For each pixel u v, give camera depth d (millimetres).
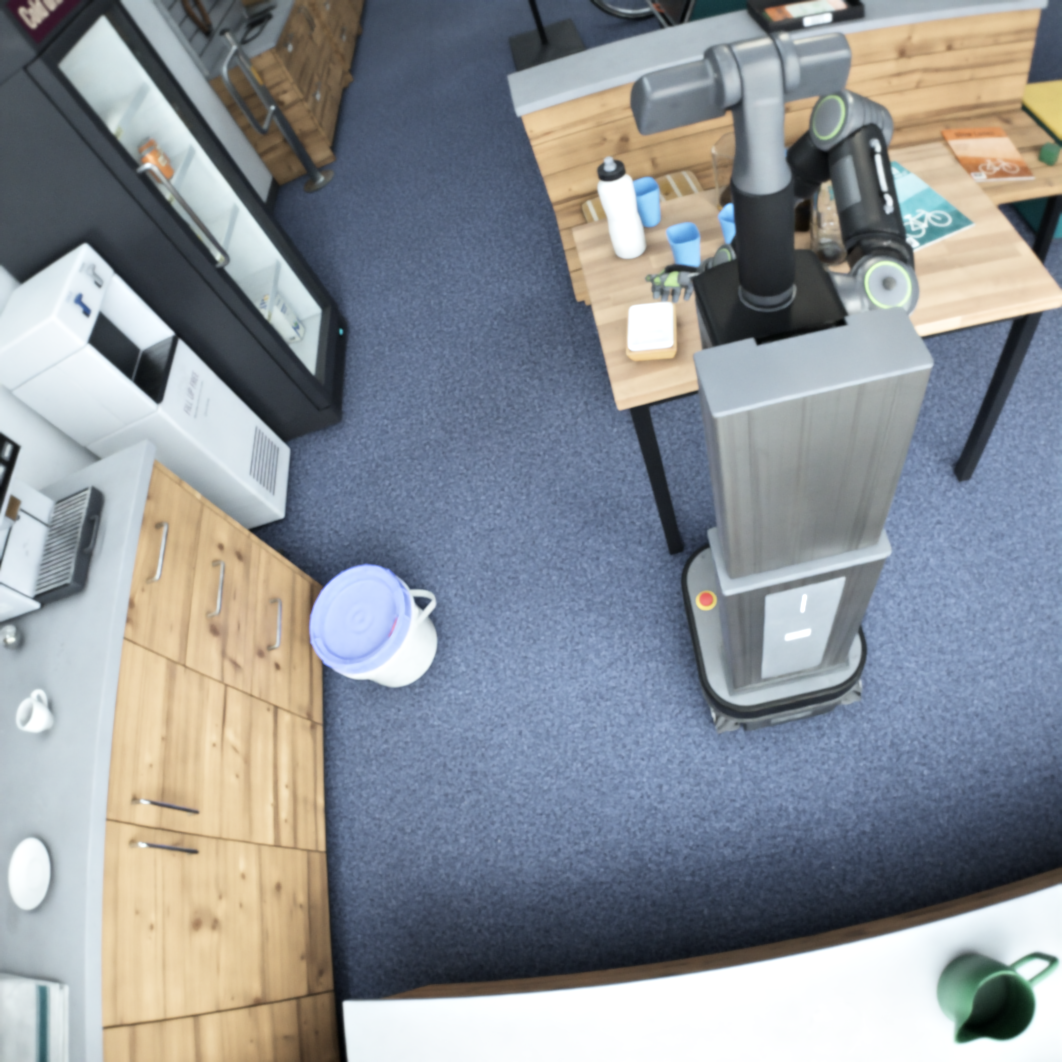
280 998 1376
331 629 1872
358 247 3049
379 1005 1193
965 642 1590
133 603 1299
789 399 626
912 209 1283
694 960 1355
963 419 1834
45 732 1143
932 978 953
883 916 1393
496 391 2381
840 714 1620
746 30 1602
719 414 638
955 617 1623
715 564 1001
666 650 1824
